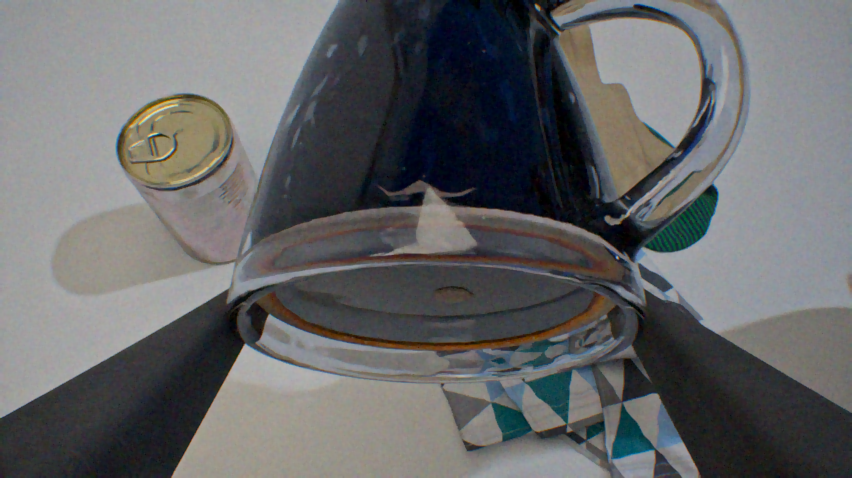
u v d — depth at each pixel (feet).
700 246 1.511
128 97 1.730
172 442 0.305
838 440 0.242
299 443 1.284
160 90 1.742
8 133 1.668
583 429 1.292
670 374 0.348
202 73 1.773
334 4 1.911
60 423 0.252
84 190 1.581
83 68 1.782
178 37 1.842
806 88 1.760
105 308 1.425
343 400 1.328
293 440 1.287
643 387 1.320
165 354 0.321
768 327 1.411
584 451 1.276
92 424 0.254
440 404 1.325
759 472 0.249
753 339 1.397
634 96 1.739
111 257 1.489
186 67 1.784
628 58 1.809
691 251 1.504
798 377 1.354
